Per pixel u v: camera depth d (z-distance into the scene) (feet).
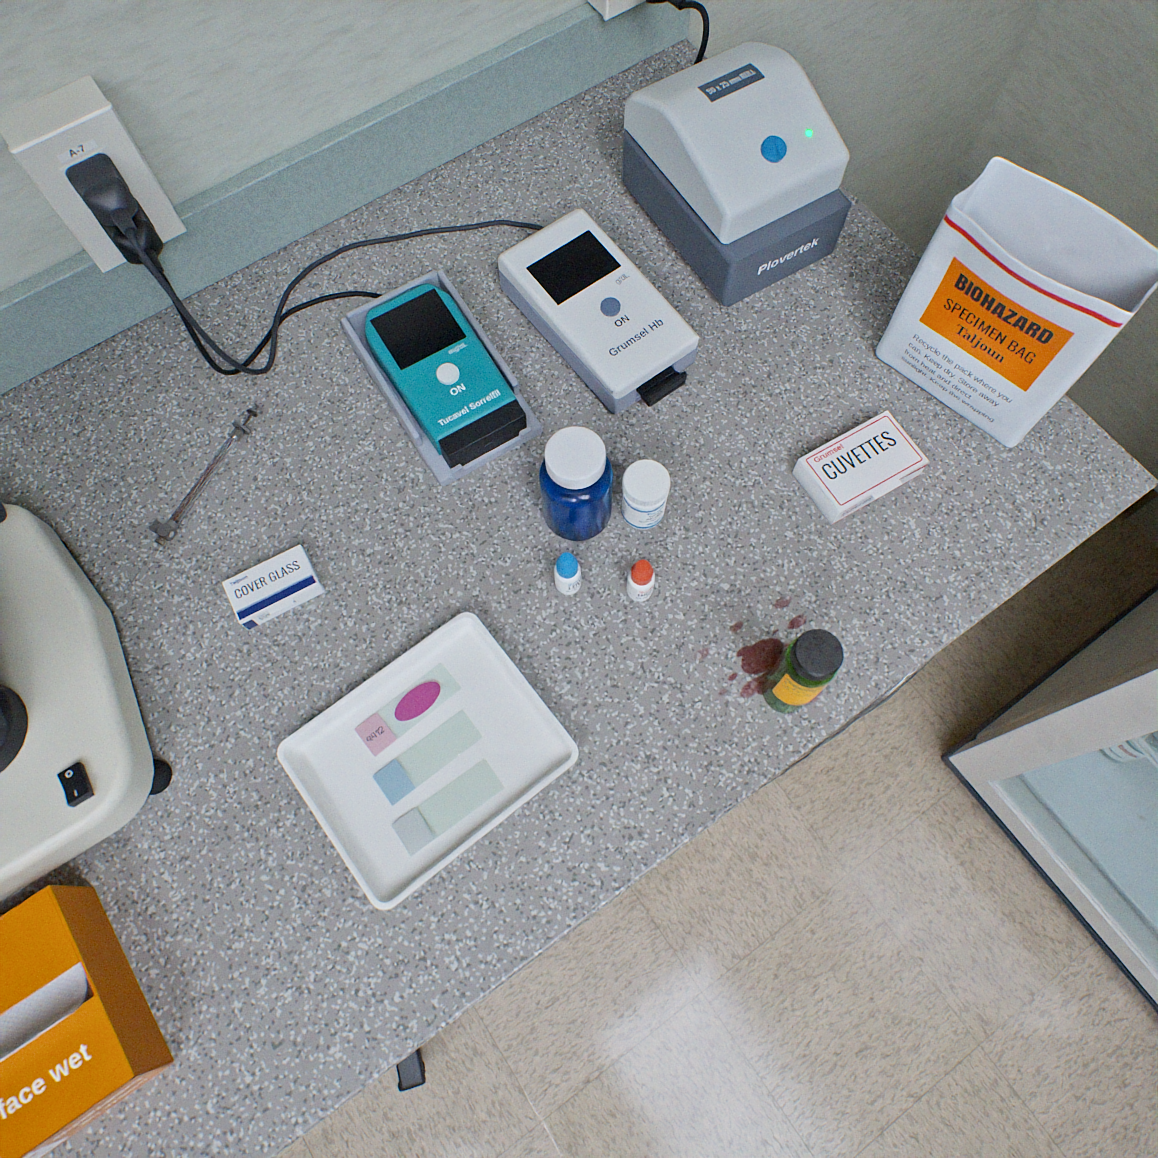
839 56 3.468
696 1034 4.400
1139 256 1.826
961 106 4.417
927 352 2.182
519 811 1.919
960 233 1.866
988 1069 4.332
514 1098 4.302
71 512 2.197
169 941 1.827
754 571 2.125
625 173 2.496
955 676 5.072
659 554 2.143
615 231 2.517
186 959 1.814
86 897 1.814
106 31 1.847
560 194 2.569
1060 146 4.438
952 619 2.076
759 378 2.329
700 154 2.132
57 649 1.894
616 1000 4.459
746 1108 4.279
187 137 2.136
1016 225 1.976
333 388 2.327
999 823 4.603
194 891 1.863
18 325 2.195
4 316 2.153
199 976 1.802
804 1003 4.448
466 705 2.000
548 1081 4.328
